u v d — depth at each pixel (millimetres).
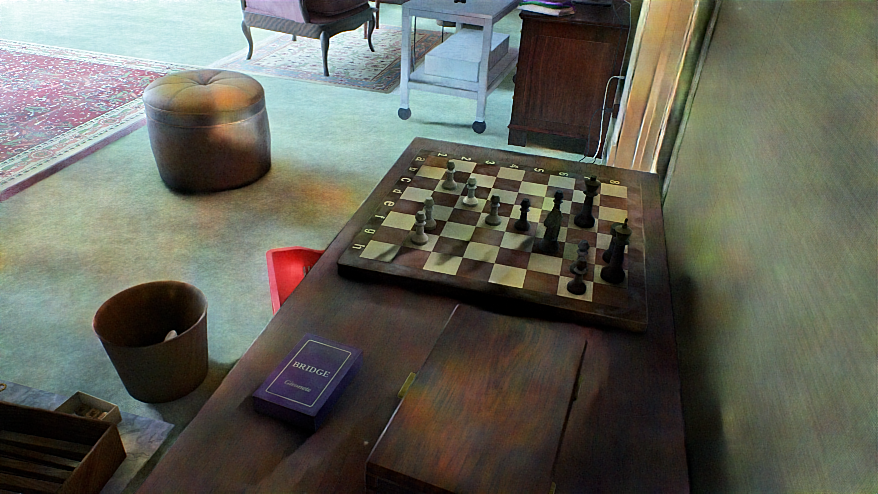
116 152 2695
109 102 3172
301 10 3567
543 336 524
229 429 527
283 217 2303
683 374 755
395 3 5666
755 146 632
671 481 508
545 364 495
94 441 1353
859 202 387
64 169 2532
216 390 564
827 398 381
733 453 529
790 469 414
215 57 3963
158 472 488
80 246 2067
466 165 973
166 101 2219
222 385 569
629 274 738
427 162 974
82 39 4139
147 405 1505
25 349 1643
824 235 429
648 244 828
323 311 669
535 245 782
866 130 396
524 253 764
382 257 739
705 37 1033
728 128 759
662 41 2370
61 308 1793
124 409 1490
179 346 1434
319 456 509
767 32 666
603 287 712
